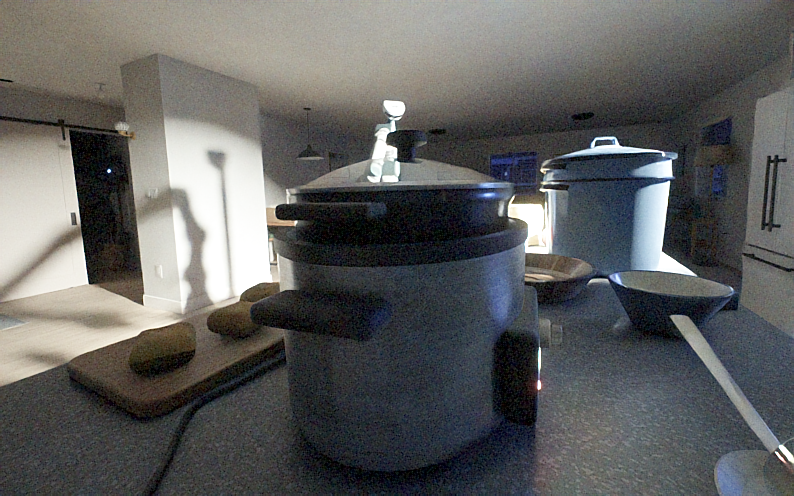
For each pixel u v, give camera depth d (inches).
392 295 9.02
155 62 120.98
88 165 206.14
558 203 34.02
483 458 10.94
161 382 14.59
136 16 95.46
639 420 12.49
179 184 127.75
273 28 104.59
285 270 10.57
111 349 17.92
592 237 31.69
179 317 126.04
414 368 9.34
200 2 89.44
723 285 19.52
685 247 234.19
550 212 35.52
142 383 14.56
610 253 31.17
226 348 17.66
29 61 124.22
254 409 13.76
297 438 12.06
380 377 9.31
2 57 120.12
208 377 15.07
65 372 17.13
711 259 194.21
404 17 100.16
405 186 9.20
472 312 9.86
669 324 17.19
